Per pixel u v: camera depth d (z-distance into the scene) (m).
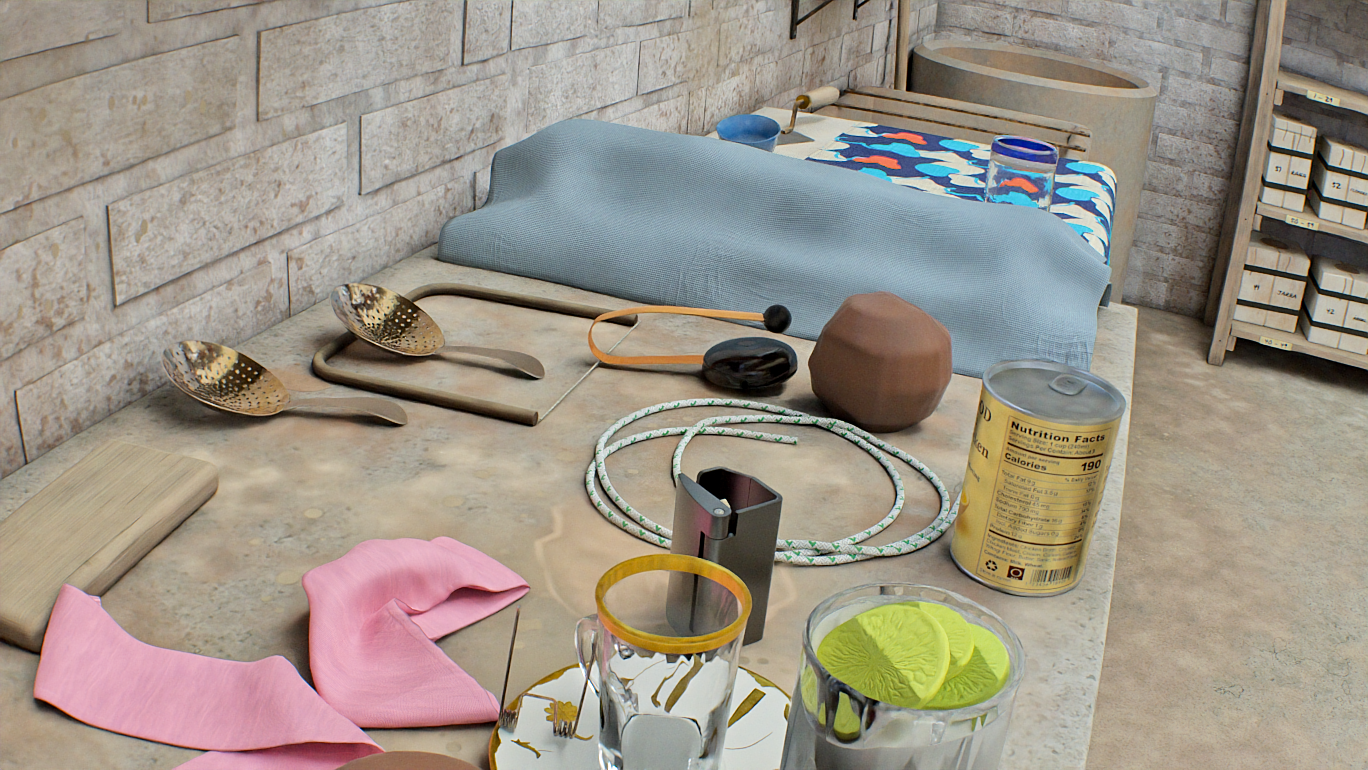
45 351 0.700
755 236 1.031
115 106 0.705
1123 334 1.064
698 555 0.569
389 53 0.995
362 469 0.731
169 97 0.753
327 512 0.681
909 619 0.369
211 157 0.819
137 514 0.615
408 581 0.585
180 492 0.645
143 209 0.758
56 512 0.606
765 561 0.582
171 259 0.797
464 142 1.152
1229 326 3.166
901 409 0.809
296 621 0.582
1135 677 1.875
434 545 0.602
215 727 0.497
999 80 2.887
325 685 0.524
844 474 0.776
